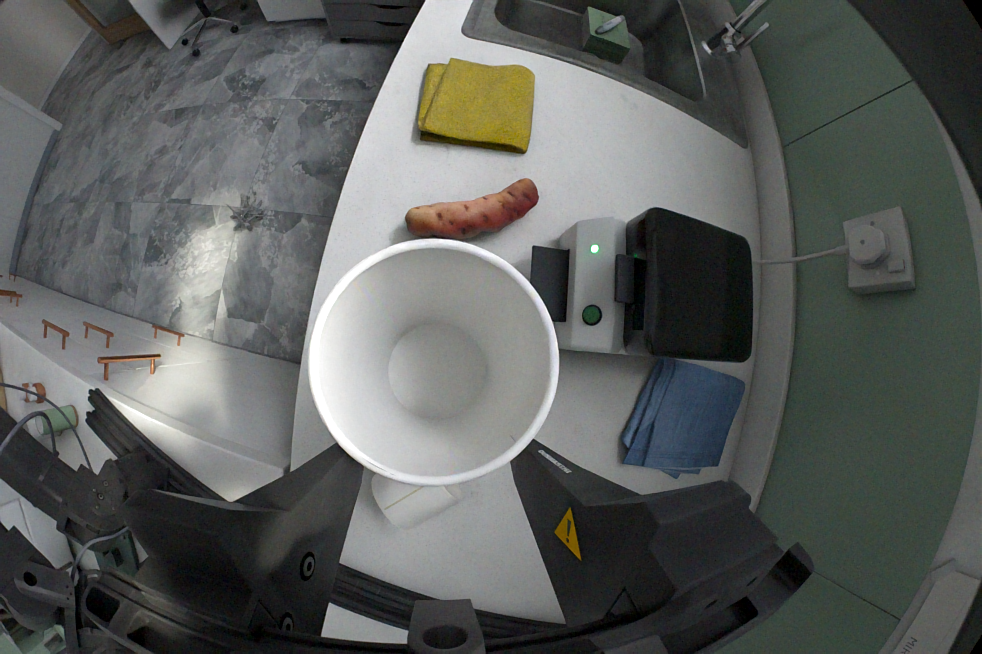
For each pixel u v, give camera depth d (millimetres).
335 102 1176
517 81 306
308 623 55
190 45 1056
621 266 239
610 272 258
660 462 337
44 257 916
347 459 93
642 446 334
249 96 1124
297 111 1156
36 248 893
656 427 330
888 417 151
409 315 160
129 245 1045
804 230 295
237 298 1126
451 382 181
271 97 1139
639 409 332
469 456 106
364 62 1190
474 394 181
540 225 332
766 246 359
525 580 325
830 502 194
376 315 132
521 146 319
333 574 75
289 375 852
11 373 216
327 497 78
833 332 245
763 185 359
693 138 361
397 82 317
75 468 247
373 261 96
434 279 127
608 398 337
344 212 310
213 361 743
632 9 470
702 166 361
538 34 518
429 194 320
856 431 189
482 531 321
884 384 164
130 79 993
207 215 1108
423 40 321
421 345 183
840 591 126
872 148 159
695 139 362
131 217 1044
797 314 306
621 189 344
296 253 1158
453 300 147
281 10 1005
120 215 1032
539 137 334
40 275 910
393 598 288
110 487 168
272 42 1131
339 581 283
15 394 217
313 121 1165
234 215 1118
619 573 51
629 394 340
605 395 337
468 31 324
